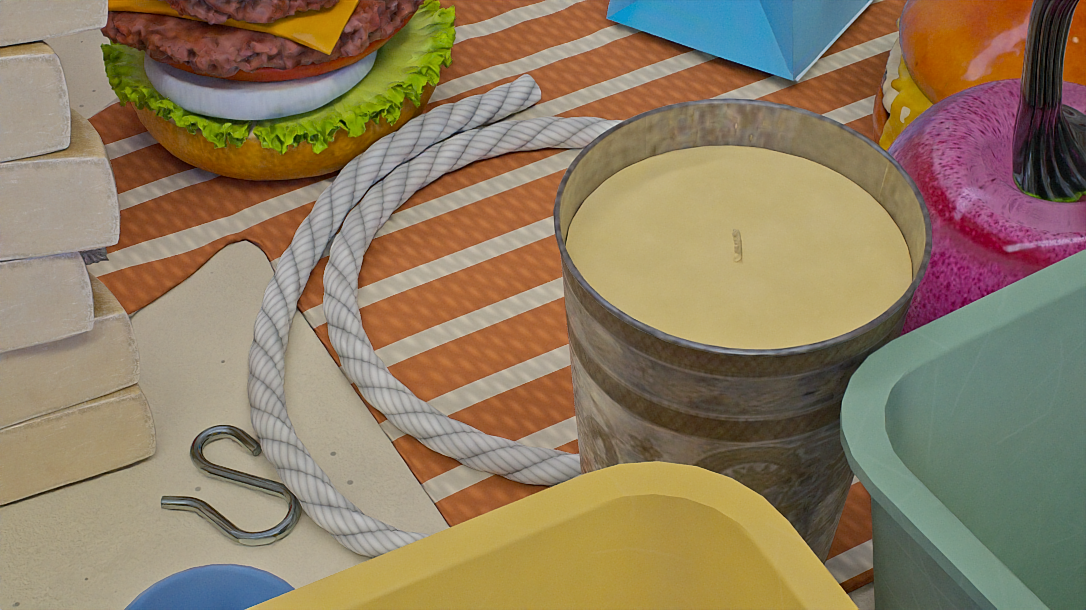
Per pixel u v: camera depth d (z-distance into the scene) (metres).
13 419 0.537
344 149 0.643
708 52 0.703
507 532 0.381
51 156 0.494
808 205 0.455
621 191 0.458
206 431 0.572
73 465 0.556
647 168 0.464
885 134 0.637
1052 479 0.471
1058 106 0.514
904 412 0.420
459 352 0.600
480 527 0.382
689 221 0.450
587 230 0.448
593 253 0.442
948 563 0.376
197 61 0.611
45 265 0.508
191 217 0.647
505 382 0.590
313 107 0.632
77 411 0.544
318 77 0.633
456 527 0.382
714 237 0.447
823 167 0.464
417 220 0.646
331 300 0.603
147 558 0.543
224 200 0.654
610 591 0.402
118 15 0.628
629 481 0.391
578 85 0.700
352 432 0.578
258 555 0.544
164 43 0.613
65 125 0.492
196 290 0.624
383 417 0.581
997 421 0.444
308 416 0.583
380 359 0.587
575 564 0.393
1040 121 0.515
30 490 0.555
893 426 0.418
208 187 0.659
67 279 0.513
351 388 0.592
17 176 0.492
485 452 0.556
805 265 0.440
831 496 0.461
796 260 0.441
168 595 0.459
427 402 0.584
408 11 0.638
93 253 0.631
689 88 0.698
